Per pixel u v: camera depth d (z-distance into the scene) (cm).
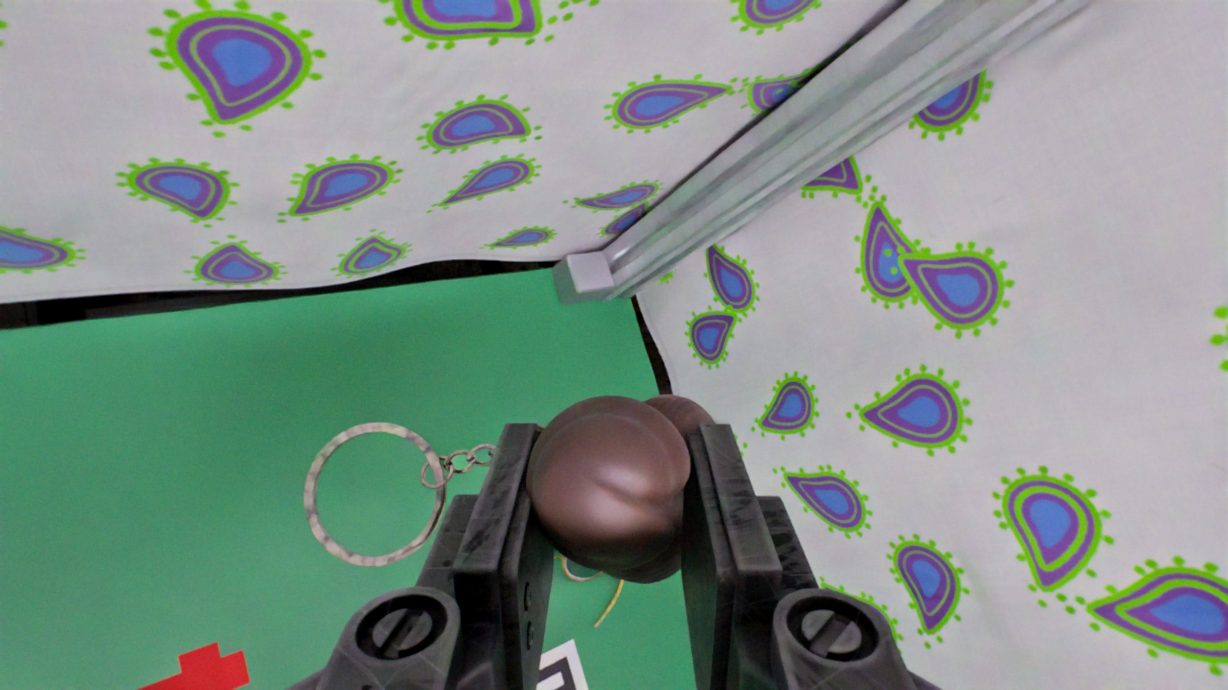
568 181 33.6
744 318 39.7
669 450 8.3
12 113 18.4
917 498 31.5
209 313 33.3
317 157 23.9
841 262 33.2
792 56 27.0
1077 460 25.3
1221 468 21.9
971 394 28.1
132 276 30.2
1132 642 25.6
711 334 42.5
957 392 28.6
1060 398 25.2
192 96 19.4
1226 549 22.4
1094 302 24.1
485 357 40.4
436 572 8.4
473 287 41.2
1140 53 21.8
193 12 16.5
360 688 6.1
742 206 33.4
